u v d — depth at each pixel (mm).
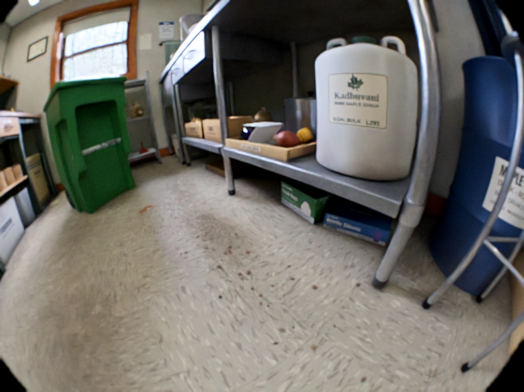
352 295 363
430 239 449
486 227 139
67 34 697
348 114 340
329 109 380
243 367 238
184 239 615
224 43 661
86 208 793
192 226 688
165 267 489
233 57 714
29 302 200
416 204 252
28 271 315
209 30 595
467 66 171
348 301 351
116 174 997
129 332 277
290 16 506
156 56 1475
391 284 360
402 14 286
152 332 292
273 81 1148
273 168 549
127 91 1427
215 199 887
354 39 323
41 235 566
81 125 692
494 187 169
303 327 312
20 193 562
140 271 466
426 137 206
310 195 637
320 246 542
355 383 169
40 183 910
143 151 1580
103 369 163
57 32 554
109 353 207
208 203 854
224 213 765
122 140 923
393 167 338
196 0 1366
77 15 614
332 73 331
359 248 507
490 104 135
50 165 1110
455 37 216
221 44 656
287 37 744
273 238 600
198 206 832
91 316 281
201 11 1483
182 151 1486
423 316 242
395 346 210
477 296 186
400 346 204
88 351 186
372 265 435
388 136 312
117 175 1005
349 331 280
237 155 700
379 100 287
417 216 255
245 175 1163
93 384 113
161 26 1329
